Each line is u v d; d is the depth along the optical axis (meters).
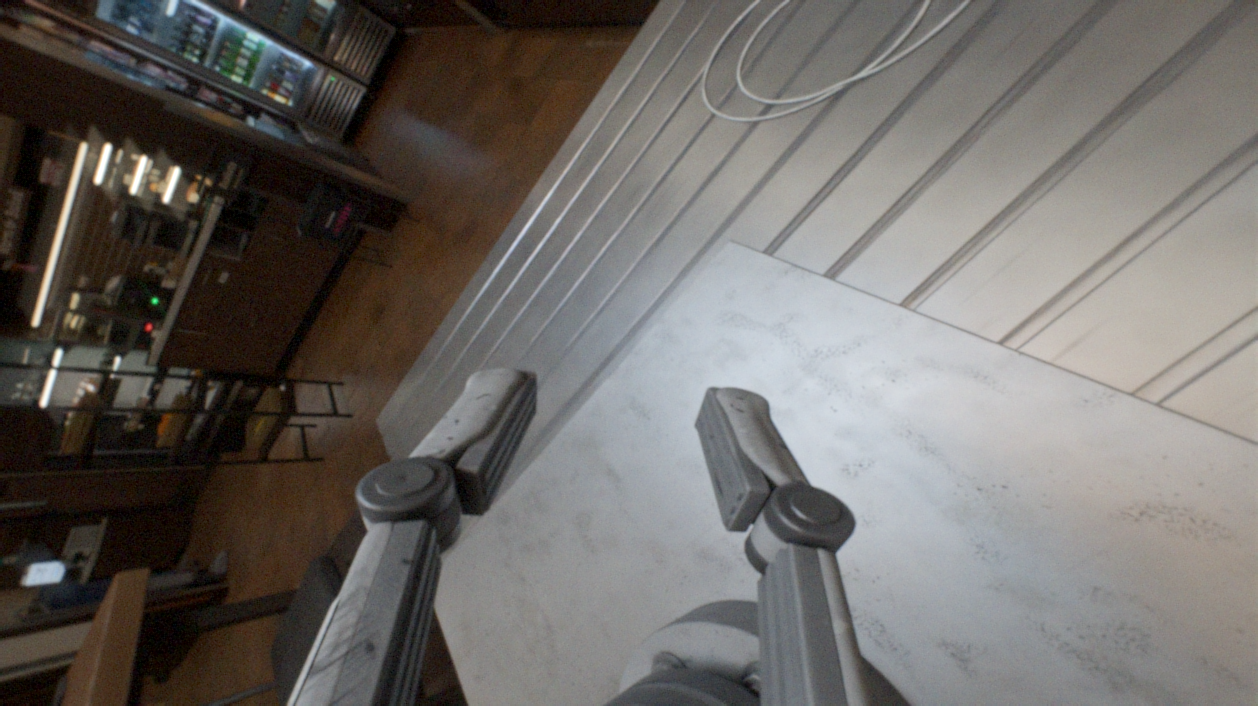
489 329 0.585
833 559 0.054
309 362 3.747
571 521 0.385
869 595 0.235
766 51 0.405
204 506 5.112
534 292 0.539
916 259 0.275
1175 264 0.205
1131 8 0.238
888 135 0.306
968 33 0.290
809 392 0.281
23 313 3.310
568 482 0.399
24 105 1.980
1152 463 0.184
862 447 0.254
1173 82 0.220
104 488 4.773
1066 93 0.247
